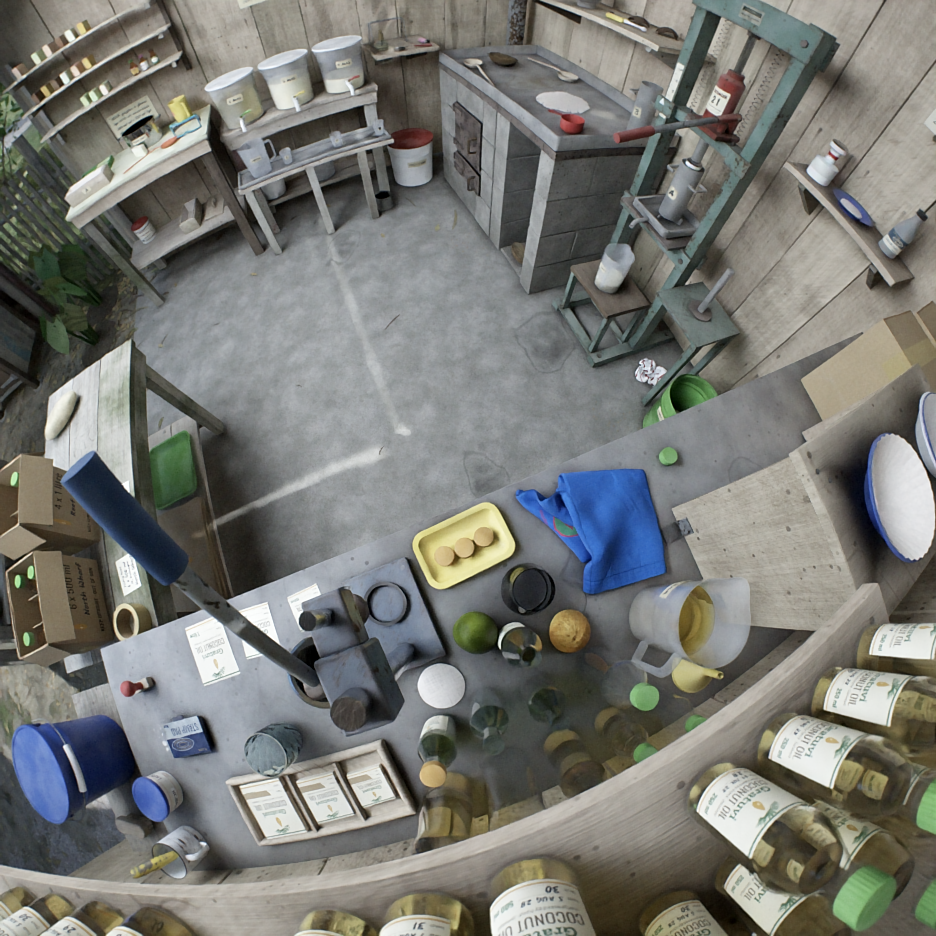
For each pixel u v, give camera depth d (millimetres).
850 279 831
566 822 216
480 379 1771
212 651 607
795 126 702
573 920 138
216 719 571
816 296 989
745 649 624
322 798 527
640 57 1017
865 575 324
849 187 668
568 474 690
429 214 2089
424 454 1670
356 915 187
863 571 325
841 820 156
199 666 597
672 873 198
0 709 1166
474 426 1708
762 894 141
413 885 199
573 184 1281
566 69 1379
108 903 153
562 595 654
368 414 1716
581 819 217
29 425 1693
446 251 1996
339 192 2168
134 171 1108
